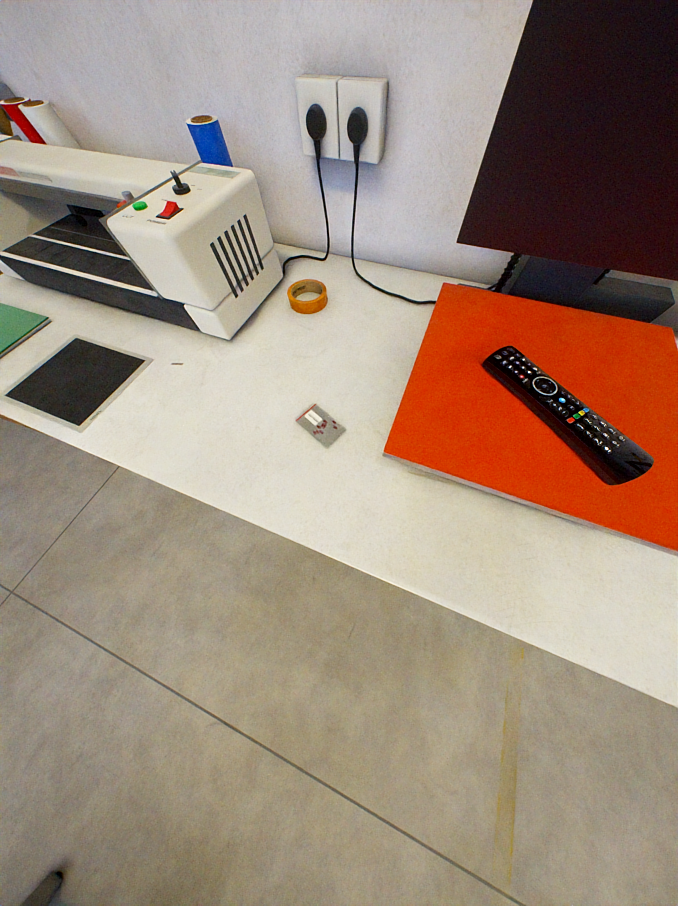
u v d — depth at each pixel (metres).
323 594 1.065
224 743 0.868
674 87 0.158
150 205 0.355
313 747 0.860
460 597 0.294
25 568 1.130
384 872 0.741
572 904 0.711
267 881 0.737
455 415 0.292
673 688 0.255
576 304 0.423
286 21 0.368
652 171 0.200
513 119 0.196
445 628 1.005
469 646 0.977
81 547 1.167
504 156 0.221
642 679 0.258
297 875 0.741
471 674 0.940
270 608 1.045
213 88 0.457
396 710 0.898
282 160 0.513
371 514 0.339
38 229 0.576
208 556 1.140
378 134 0.408
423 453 0.270
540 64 0.165
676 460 0.262
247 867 0.749
